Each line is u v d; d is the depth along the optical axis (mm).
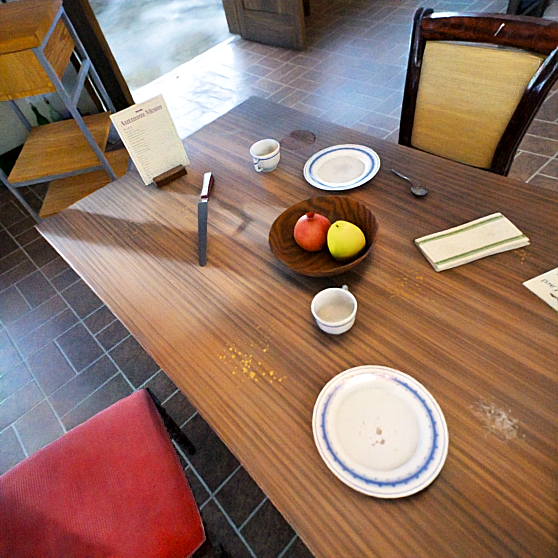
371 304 843
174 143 1237
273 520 1318
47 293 2187
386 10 3705
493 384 700
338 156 1181
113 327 1951
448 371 726
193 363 831
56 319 2053
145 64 3998
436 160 1100
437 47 1284
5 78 1730
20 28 1720
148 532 918
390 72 3023
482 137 1284
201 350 847
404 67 3026
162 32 4461
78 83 1963
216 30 4225
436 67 1300
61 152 2133
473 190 1002
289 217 983
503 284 819
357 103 2848
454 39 1258
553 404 667
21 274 2324
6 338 2032
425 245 901
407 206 1009
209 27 4311
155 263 1046
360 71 3124
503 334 753
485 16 1181
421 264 886
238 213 1115
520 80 1161
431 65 1310
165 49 4150
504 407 675
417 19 1309
